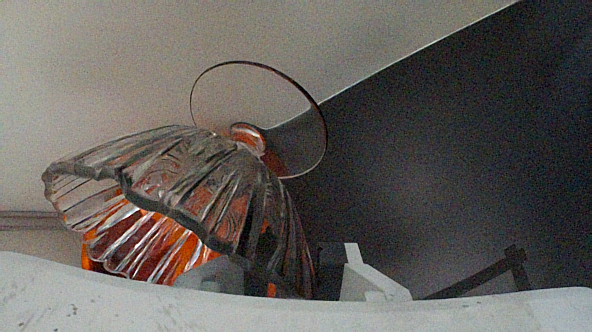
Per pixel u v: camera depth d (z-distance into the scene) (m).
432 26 0.351
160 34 0.212
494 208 0.348
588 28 0.318
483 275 0.343
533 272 0.320
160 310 0.067
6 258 0.074
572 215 0.309
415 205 0.383
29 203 0.328
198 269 0.099
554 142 0.326
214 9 0.213
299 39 0.289
